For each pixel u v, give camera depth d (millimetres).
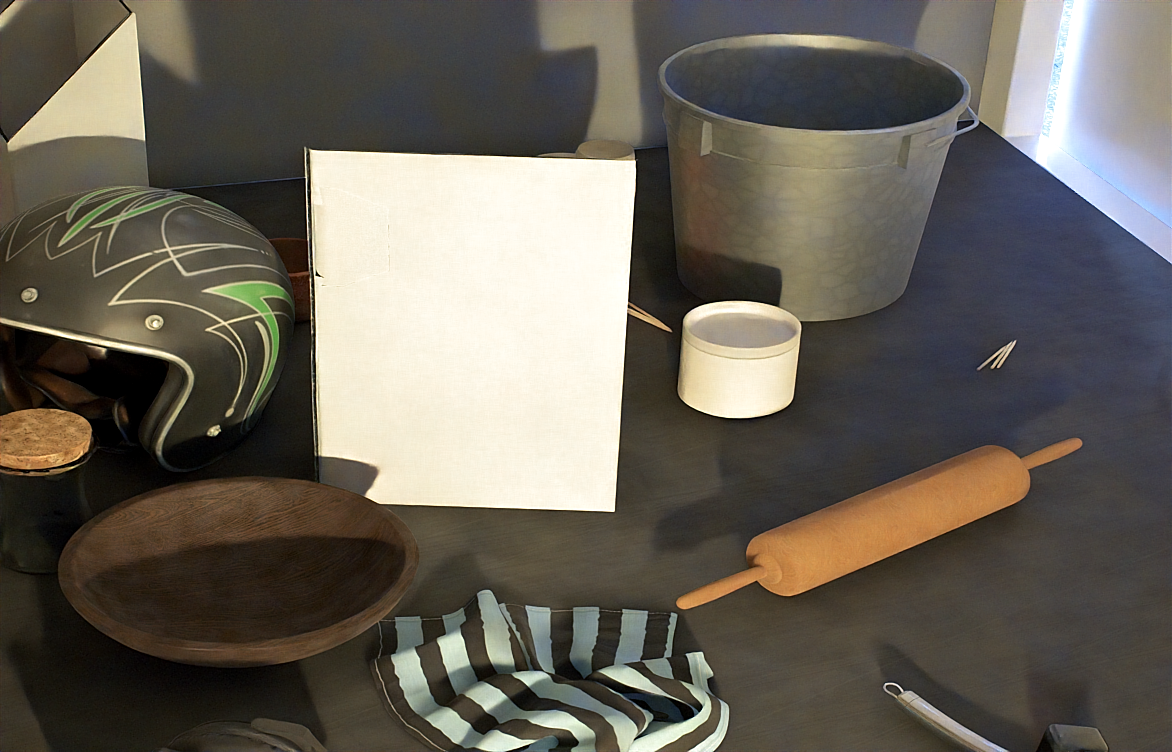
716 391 2088
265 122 2515
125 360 2094
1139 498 2005
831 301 2275
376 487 1949
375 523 1827
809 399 2147
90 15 2172
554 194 1778
